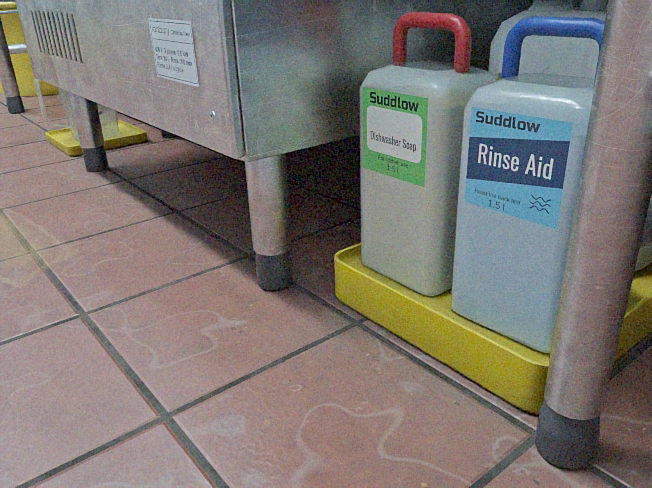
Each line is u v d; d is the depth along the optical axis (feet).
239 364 1.662
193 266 2.239
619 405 1.459
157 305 1.978
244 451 1.356
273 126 1.690
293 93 1.698
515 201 1.376
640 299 1.694
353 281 1.845
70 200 2.963
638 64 0.905
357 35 1.781
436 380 1.570
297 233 2.495
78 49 2.446
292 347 1.730
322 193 2.943
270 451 1.353
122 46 2.055
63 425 1.455
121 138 3.854
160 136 4.123
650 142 0.955
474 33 2.122
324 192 2.955
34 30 2.909
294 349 1.720
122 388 1.580
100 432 1.428
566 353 1.167
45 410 1.508
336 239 2.426
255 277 2.141
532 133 1.288
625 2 0.890
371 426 1.418
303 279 2.115
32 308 1.985
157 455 1.353
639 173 0.976
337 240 2.417
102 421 1.464
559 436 1.243
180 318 1.898
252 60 1.578
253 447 1.367
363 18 1.775
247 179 1.893
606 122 0.966
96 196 3.006
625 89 0.929
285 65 1.650
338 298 1.945
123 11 1.956
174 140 4.008
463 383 1.555
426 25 1.583
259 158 1.695
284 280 2.029
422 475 1.275
